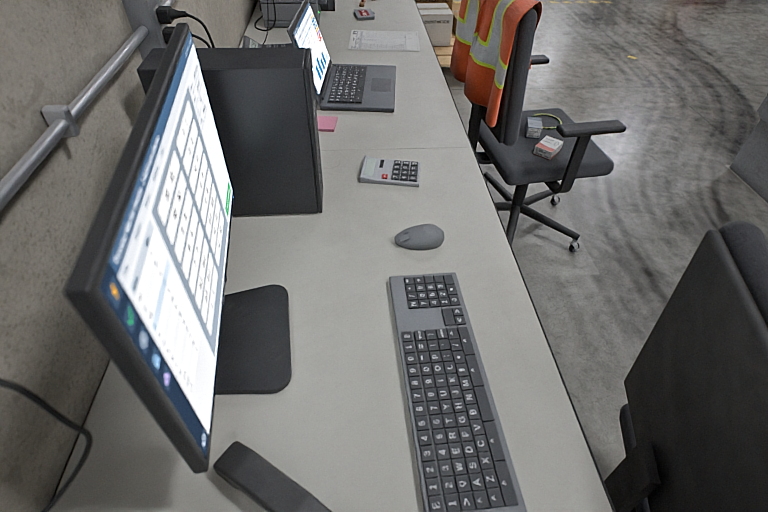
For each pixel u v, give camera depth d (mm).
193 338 529
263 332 801
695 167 2565
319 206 1035
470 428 680
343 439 682
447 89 1536
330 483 638
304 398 728
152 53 847
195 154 634
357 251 970
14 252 570
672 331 732
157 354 414
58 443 639
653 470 737
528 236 2126
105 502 616
